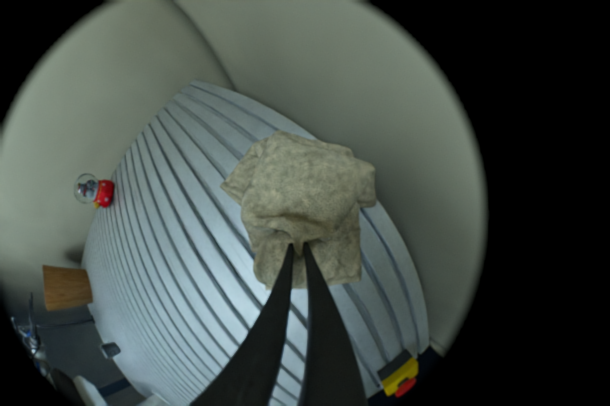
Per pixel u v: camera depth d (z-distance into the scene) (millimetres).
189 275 220
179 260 226
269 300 53
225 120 251
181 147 265
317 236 107
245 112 237
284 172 143
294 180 138
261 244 133
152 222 263
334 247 125
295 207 137
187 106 293
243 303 176
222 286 191
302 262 103
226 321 180
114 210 354
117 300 305
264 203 155
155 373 221
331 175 120
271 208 152
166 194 266
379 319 98
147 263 256
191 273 212
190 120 274
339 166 118
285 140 143
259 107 213
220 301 188
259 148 178
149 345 240
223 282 191
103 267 365
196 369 181
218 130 236
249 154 192
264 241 132
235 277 188
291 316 150
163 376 212
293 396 107
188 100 299
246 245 200
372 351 83
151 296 242
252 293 186
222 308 185
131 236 290
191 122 271
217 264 198
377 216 128
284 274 71
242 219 158
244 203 163
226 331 181
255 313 168
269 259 118
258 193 158
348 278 122
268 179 153
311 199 128
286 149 141
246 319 170
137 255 273
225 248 198
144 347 243
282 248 114
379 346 85
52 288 216
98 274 384
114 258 323
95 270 403
